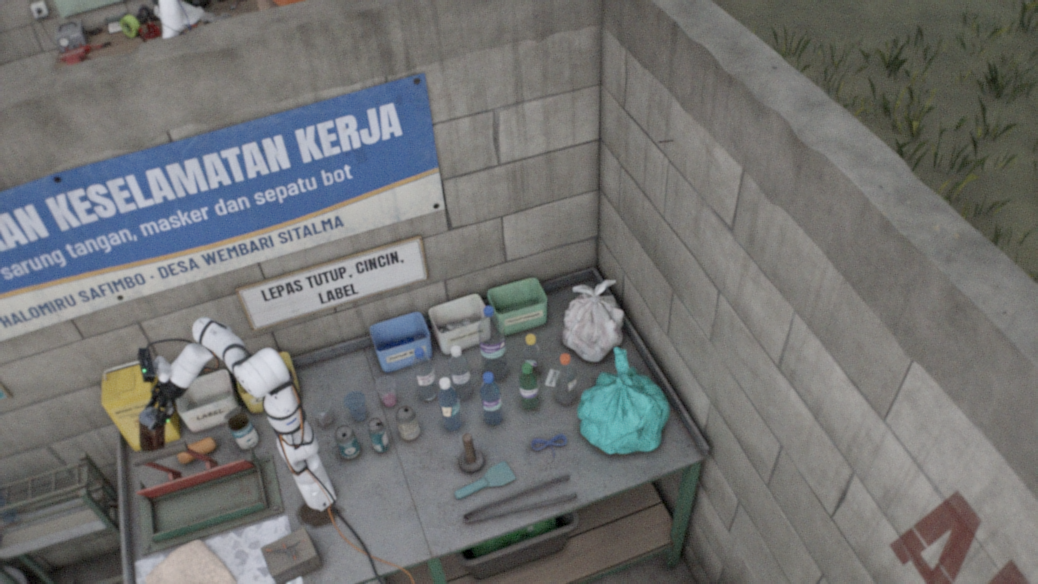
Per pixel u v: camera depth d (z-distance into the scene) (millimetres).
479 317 2936
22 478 2694
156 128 2042
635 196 2502
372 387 2743
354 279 2645
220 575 2252
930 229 1370
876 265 1454
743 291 2006
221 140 2129
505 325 2836
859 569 1809
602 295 2999
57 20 4688
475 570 2736
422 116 2326
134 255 2269
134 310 2407
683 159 2111
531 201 2714
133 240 2235
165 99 2001
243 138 2151
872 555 1736
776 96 1676
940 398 1378
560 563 2874
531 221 2776
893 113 5159
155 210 2197
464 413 2652
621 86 2346
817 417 1823
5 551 2487
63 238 2137
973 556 1386
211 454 2569
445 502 2421
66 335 2368
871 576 1768
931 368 1378
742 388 2176
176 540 2342
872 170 1480
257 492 2458
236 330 2618
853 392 1648
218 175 2197
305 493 2357
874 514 1687
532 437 2575
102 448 2748
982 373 1251
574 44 2354
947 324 1305
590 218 2869
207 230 2309
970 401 1298
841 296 1598
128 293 2349
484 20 2194
